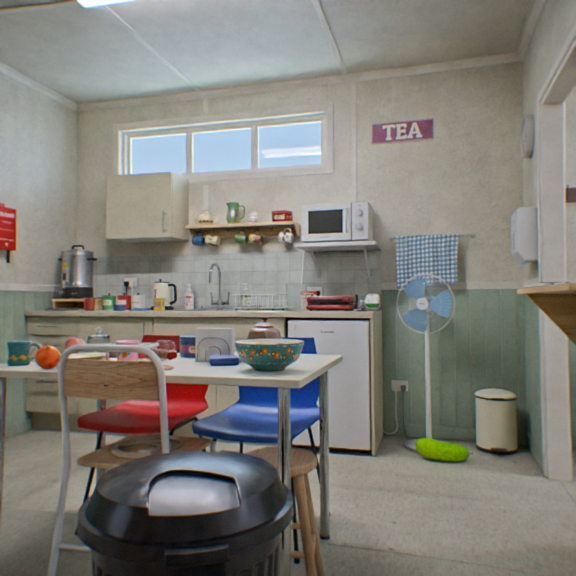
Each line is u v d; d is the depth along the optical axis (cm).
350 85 408.5
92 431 402.5
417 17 326.1
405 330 392.2
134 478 113.0
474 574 197.6
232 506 105.4
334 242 367.7
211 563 97.5
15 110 405.9
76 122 472.5
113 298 434.0
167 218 413.5
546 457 303.6
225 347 207.9
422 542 221.8
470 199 383.1
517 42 359.9
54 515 251.6
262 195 425.2
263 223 406.2
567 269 365.4
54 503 266.1
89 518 109.8
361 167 404.5
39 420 415.1
